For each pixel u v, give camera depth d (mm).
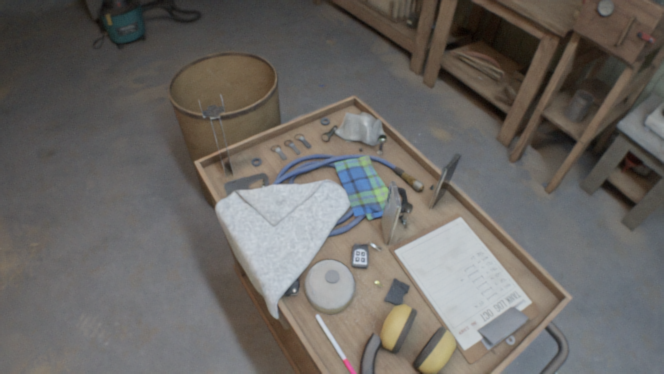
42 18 3293
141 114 2330
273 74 1577
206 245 1740
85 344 1401
